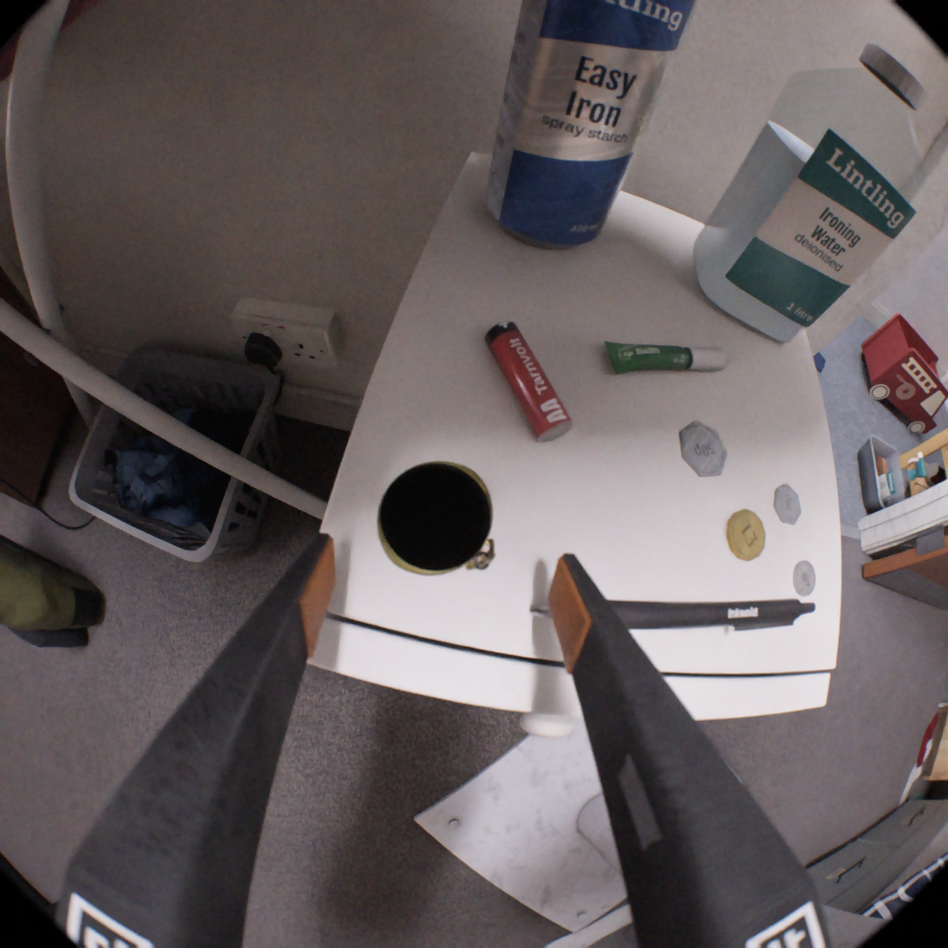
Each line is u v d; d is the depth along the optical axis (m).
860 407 1.038
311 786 0.550
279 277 0.441
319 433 0.788
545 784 0.586
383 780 0.574
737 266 0.173
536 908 0.468
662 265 0.213
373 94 0.226
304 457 0.768
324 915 0.423
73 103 0.157
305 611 0.084
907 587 0.735
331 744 0.588
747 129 0.181
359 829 0.528
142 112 0.207
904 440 1.039
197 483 0.536
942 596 0.688
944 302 0.900
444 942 0.421
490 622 0.136
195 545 0.562
